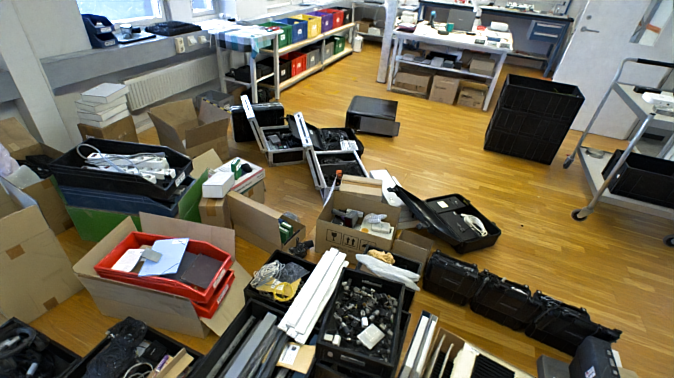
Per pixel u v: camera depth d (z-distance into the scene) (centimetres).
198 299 136.9
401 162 294.6
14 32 192.7
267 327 143.5
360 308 151.4
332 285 161.0
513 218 241.2
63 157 171.4
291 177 262.1
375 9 670.2
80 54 231.2
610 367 123.1
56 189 173.1
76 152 179.1
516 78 318.0
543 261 207.9
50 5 214.9
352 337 138.9
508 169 299.1
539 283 193.1
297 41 417.1
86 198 174.5
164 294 132.4
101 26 248.2
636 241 230.8
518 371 114.9
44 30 215.8
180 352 128.9
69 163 175.5
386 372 123.9
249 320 155.1
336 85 449.8
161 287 137.9
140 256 138.6
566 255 213.9
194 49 318.5
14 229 132.4
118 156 179.6
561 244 222.2
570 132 379.6
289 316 145.8
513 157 318.8
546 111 289.3
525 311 147.6
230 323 155.1
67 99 240.0
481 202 254.4
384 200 225.8
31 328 127.7
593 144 357.5
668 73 331.5
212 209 178.4
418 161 298.4
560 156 328.2
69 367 123.4
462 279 154.0
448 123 373.6
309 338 148.0
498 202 256.1
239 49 319.1
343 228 181.8
